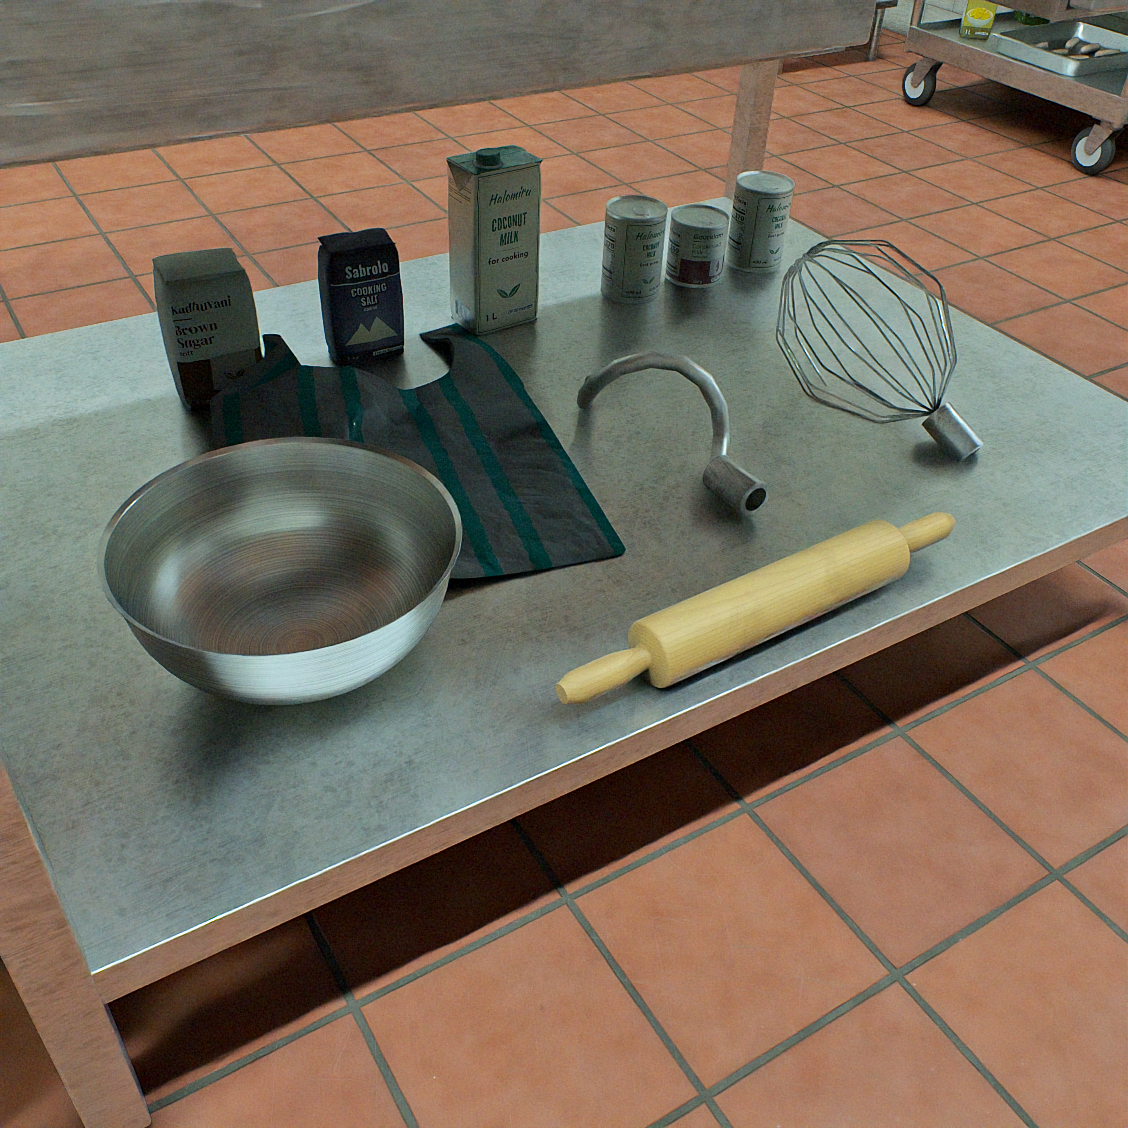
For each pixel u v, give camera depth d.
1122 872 1.026
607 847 1.024
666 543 1.020
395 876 0.990
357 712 0.842
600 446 1.140
